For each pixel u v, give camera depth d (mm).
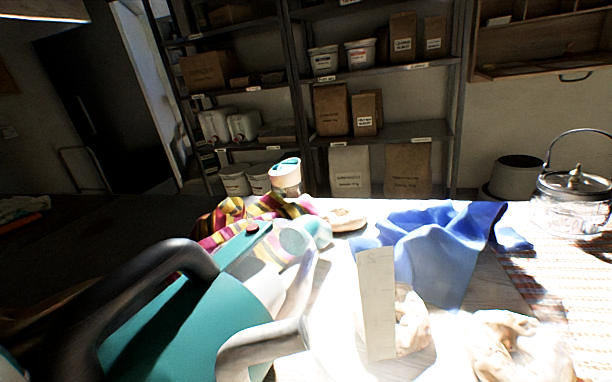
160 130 3086
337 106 1896
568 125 1812
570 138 1840
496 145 1996
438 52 1611
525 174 1648
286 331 146
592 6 1531
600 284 337
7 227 694
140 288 194
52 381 158
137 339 205
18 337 350
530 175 1642
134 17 3351
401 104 2069
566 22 1592
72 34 2182
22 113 2079
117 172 2528
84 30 2264
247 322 239
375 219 544
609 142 1786
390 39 1682
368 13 1875
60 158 2241
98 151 2371
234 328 229
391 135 1829
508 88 1822
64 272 504
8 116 2006
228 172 2460
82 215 735
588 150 1839
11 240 660
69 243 604
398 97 2054
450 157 2131
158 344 202
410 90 2008
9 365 275
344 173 2082
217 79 2059
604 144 1798
